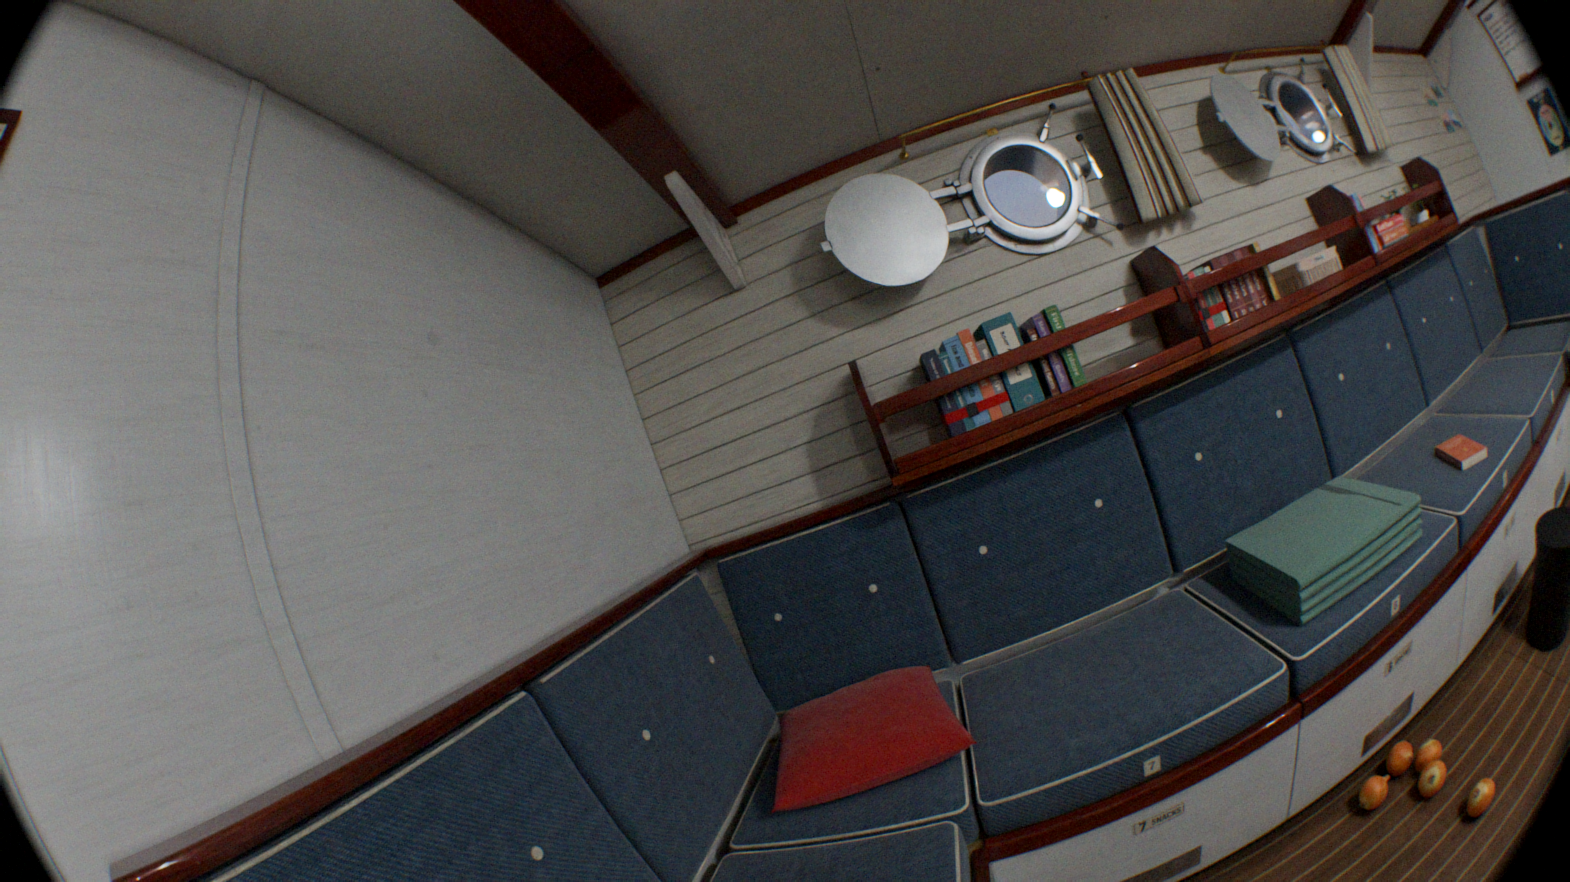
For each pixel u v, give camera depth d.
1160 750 0.600
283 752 0.315
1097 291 1.162
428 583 0.625
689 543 1.441
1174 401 1.063
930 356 1.122
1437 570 0.420
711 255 1.396
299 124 0.525
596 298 1.442
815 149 1.239
